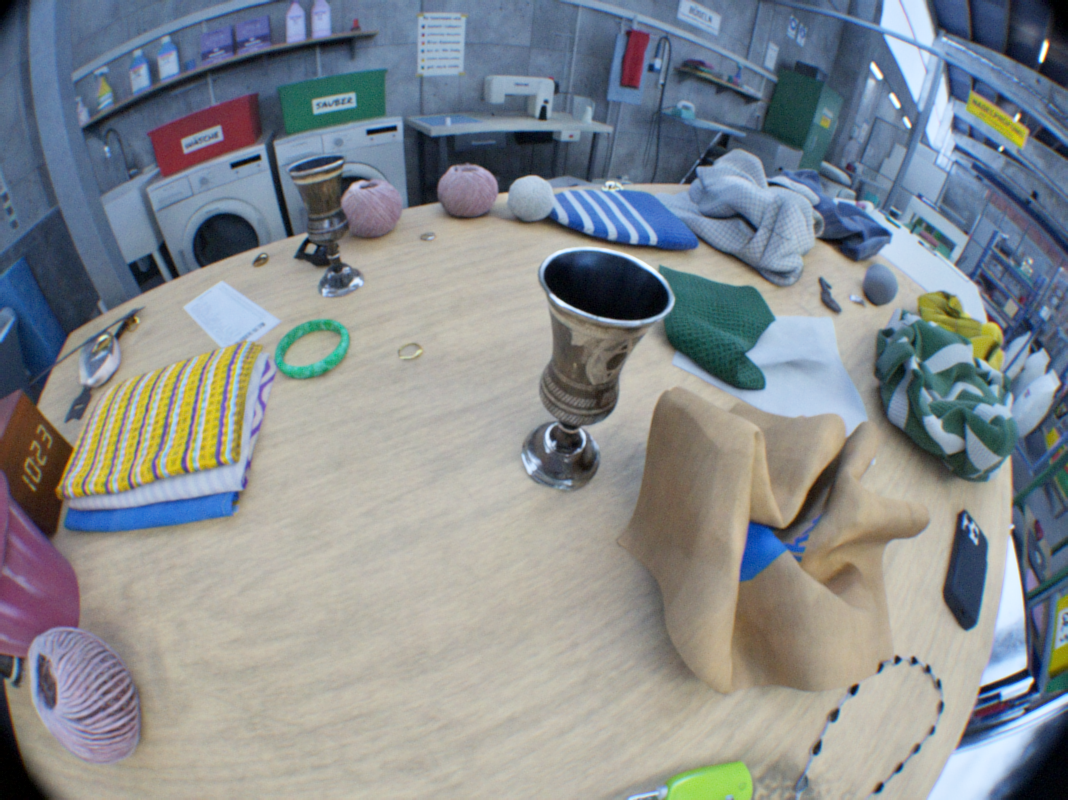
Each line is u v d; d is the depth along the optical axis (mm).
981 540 176
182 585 145
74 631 66
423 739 122
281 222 1429
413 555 191
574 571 194
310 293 351
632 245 481
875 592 172
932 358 288
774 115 3205
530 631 169
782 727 122
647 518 199
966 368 259
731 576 127
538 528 211
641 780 111
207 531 174
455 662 153
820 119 2868
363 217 400
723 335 308
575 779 113
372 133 1383
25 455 104
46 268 215
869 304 492
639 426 270
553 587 187
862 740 99
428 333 320
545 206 466
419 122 1722
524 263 416
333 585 171
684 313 342
